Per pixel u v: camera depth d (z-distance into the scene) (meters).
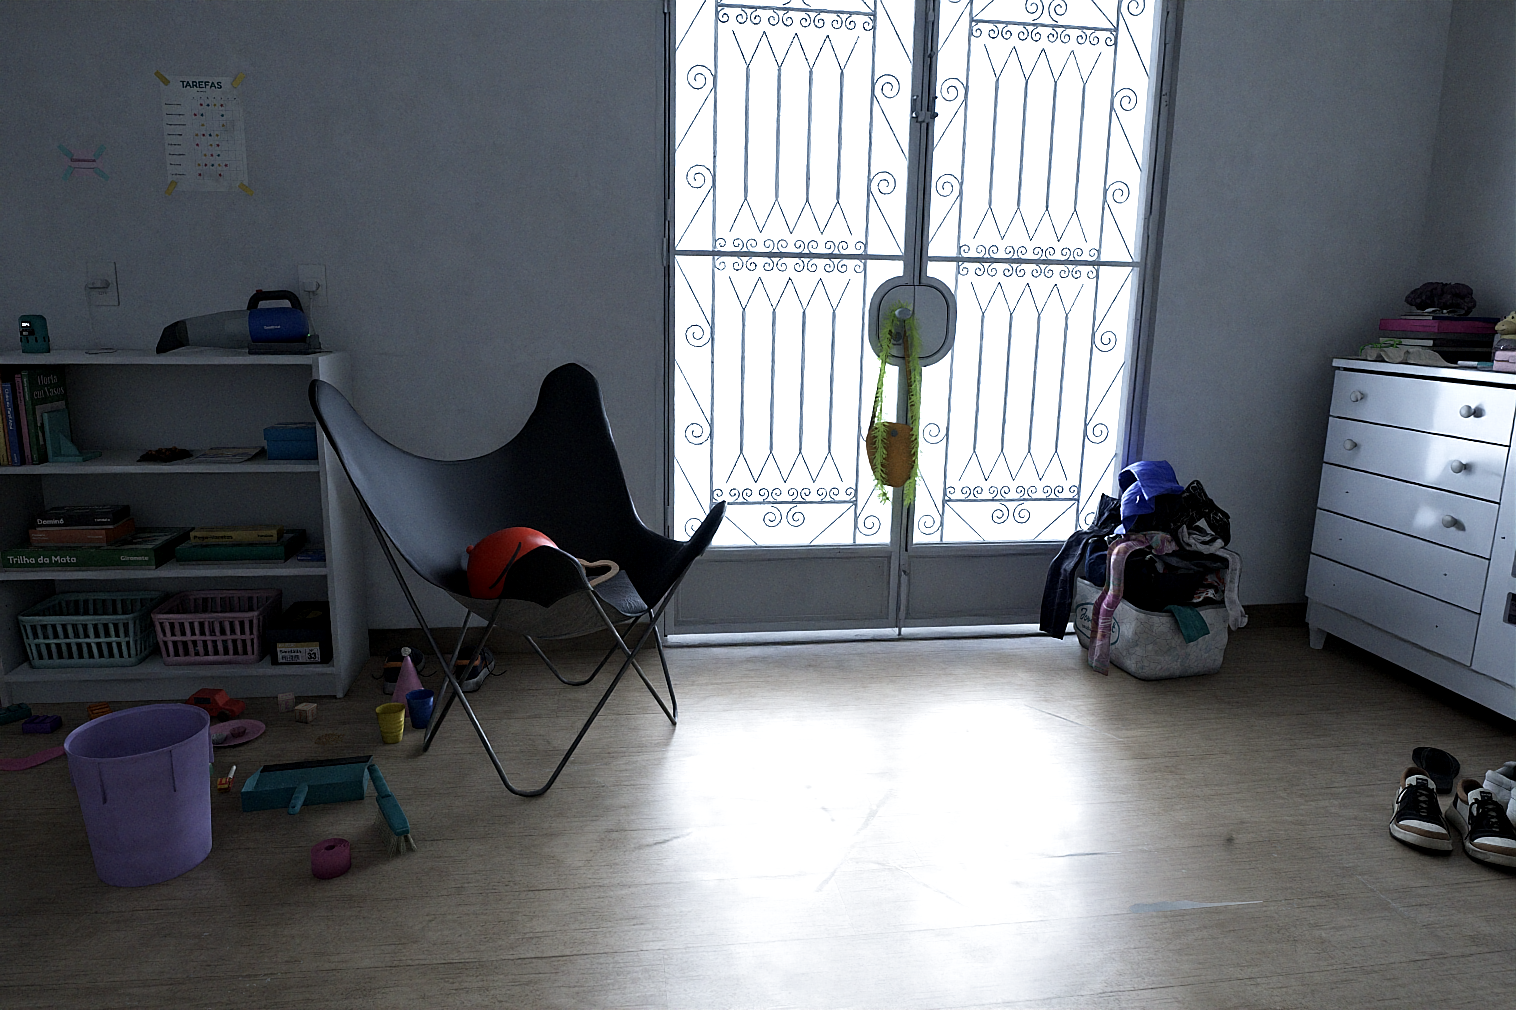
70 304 2.596
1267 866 1.866
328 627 2.587
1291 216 3.004
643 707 2.569
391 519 2.124
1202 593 2.740
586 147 2.691
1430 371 2.567
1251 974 1.558
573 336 2.792
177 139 2.548
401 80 2.594
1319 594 3.015
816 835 1.963
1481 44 2.835
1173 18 2.865
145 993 1.470
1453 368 2.514
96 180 2.543
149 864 1.734
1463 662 2.486
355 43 2.560
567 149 2.686
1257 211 2.986
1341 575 2.921
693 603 3.058
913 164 2.840
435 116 2.623
